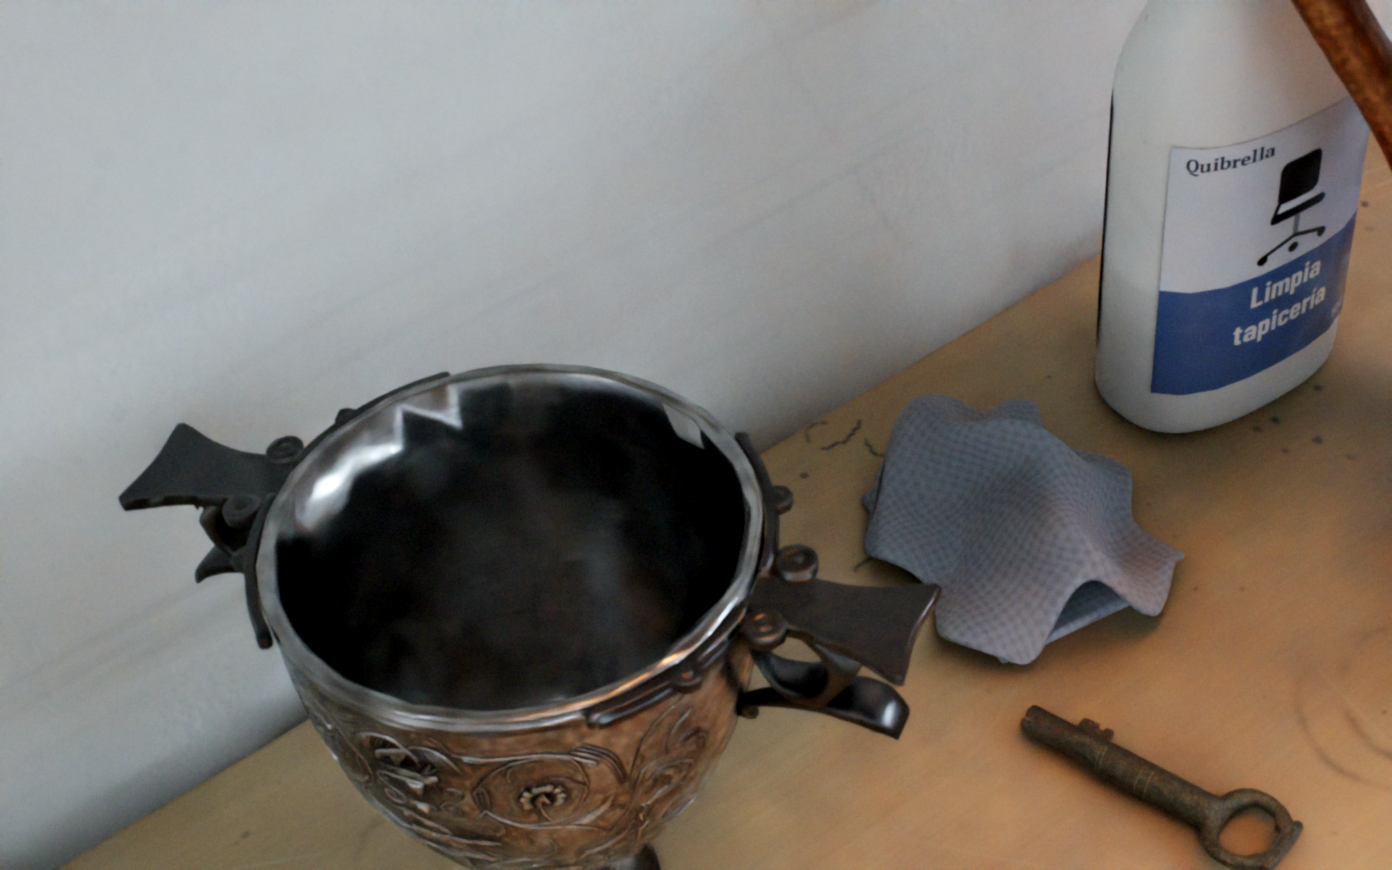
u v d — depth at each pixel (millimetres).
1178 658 649
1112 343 707
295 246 589
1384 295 762
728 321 715
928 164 738
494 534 580
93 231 547
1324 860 594
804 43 671
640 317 688
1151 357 695
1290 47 631
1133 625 659
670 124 653
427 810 501
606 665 590
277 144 568
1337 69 586
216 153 558
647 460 560
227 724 665
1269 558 676
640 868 600
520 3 595
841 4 673
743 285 711
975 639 645
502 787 487
